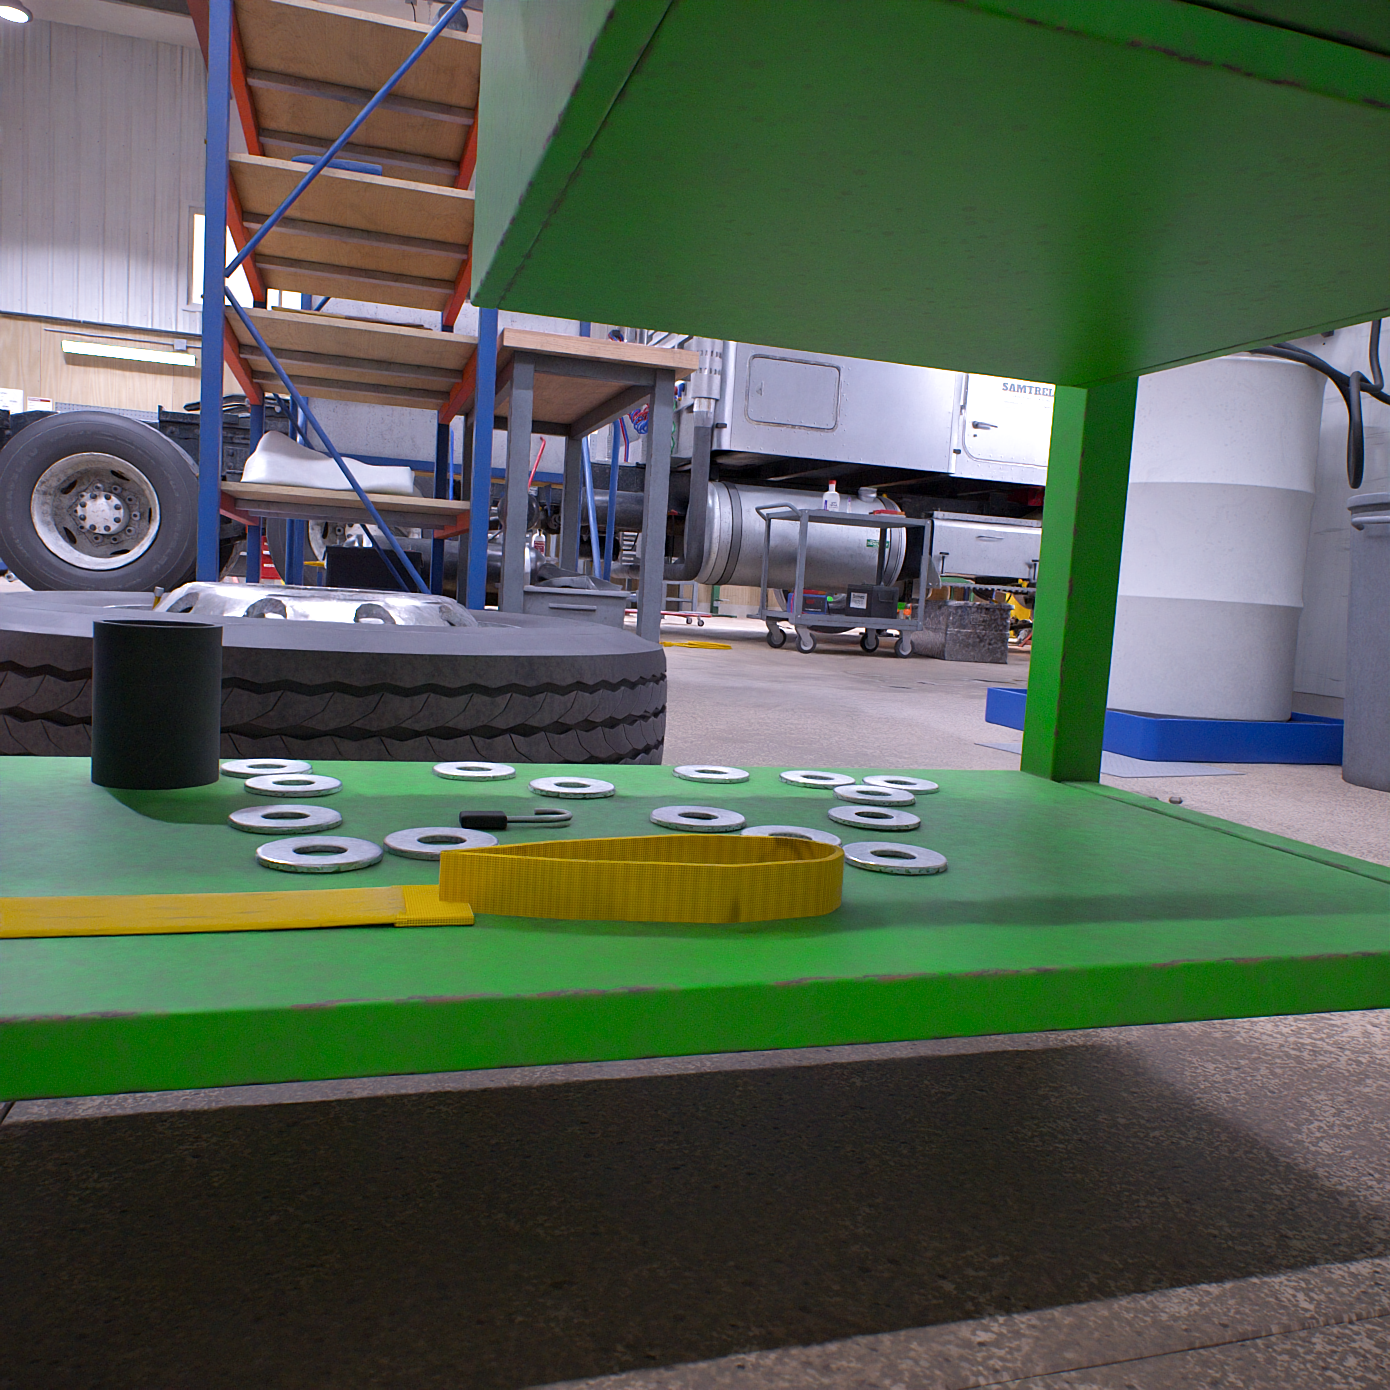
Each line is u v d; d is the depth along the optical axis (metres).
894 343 0.804
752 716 3.014
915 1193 0.640
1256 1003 0.492
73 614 1.262
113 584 5.894
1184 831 0.768
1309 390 2.733
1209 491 2.713
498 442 4.757
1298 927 0.542
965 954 0.467
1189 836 0.752
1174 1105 0.777
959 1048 0.853
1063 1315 0.538
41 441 5.725
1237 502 2.708
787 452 7.016
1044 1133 0.723
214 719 0.717
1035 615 0.992
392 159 3.235
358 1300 0.516
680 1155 0.666
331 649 1.228
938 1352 0.506
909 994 0.439
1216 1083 0.819
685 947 0.453
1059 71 0.382
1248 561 2.723
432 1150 0.653
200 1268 0.531
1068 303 0.670
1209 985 0.483
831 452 7.103
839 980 0.430
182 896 0.472
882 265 0.618
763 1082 0.772
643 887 0.484
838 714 3.206
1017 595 9.667
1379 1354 0.524
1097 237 0.549
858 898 0.544
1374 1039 0.927
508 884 0.480
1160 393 2.757
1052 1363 0.503
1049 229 0.542
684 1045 0.413
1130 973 0.470
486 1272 0.542
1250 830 0.788
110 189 11.381
